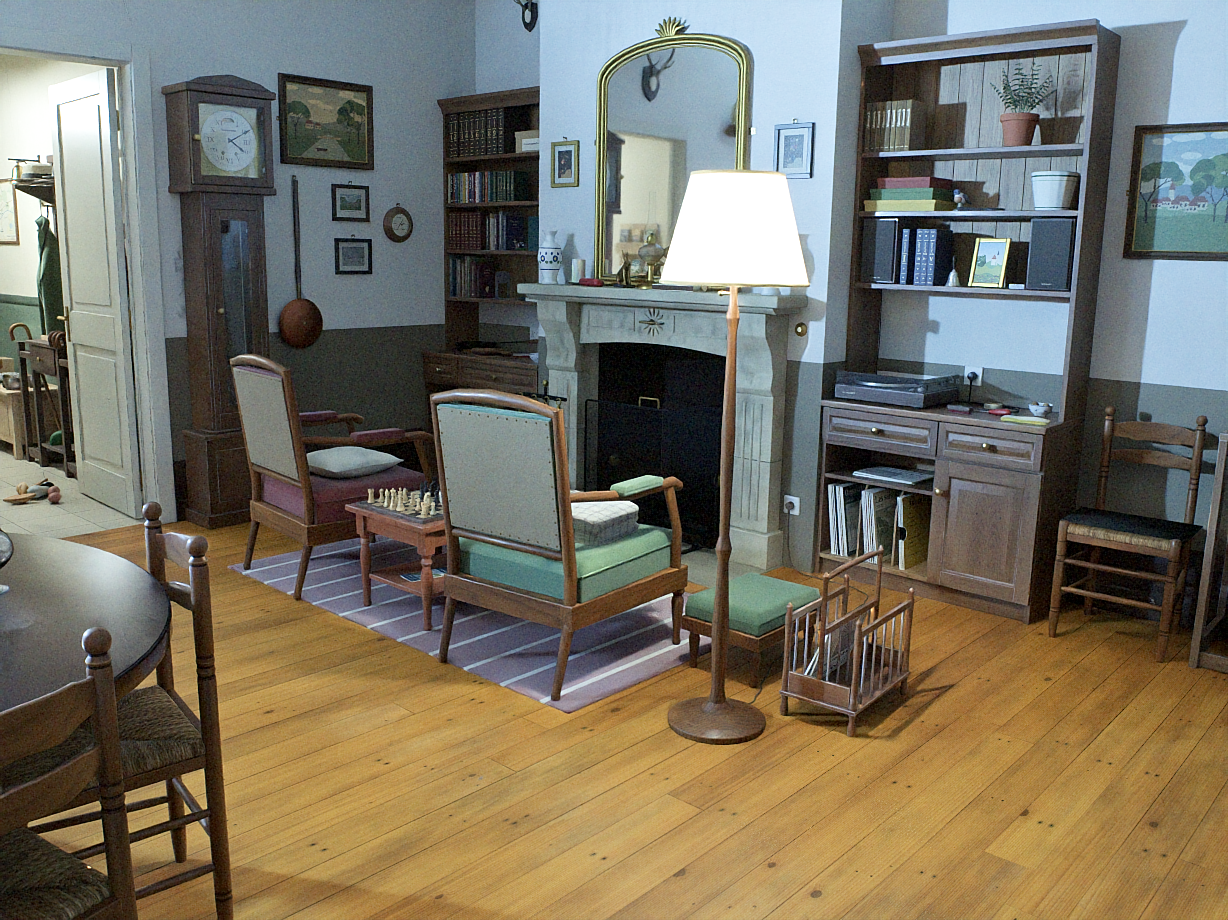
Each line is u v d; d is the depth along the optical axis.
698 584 4.553
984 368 4.534
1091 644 3.913
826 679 3.223
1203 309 3.918
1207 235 3.866
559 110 5.400
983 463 4.153
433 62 6.193
